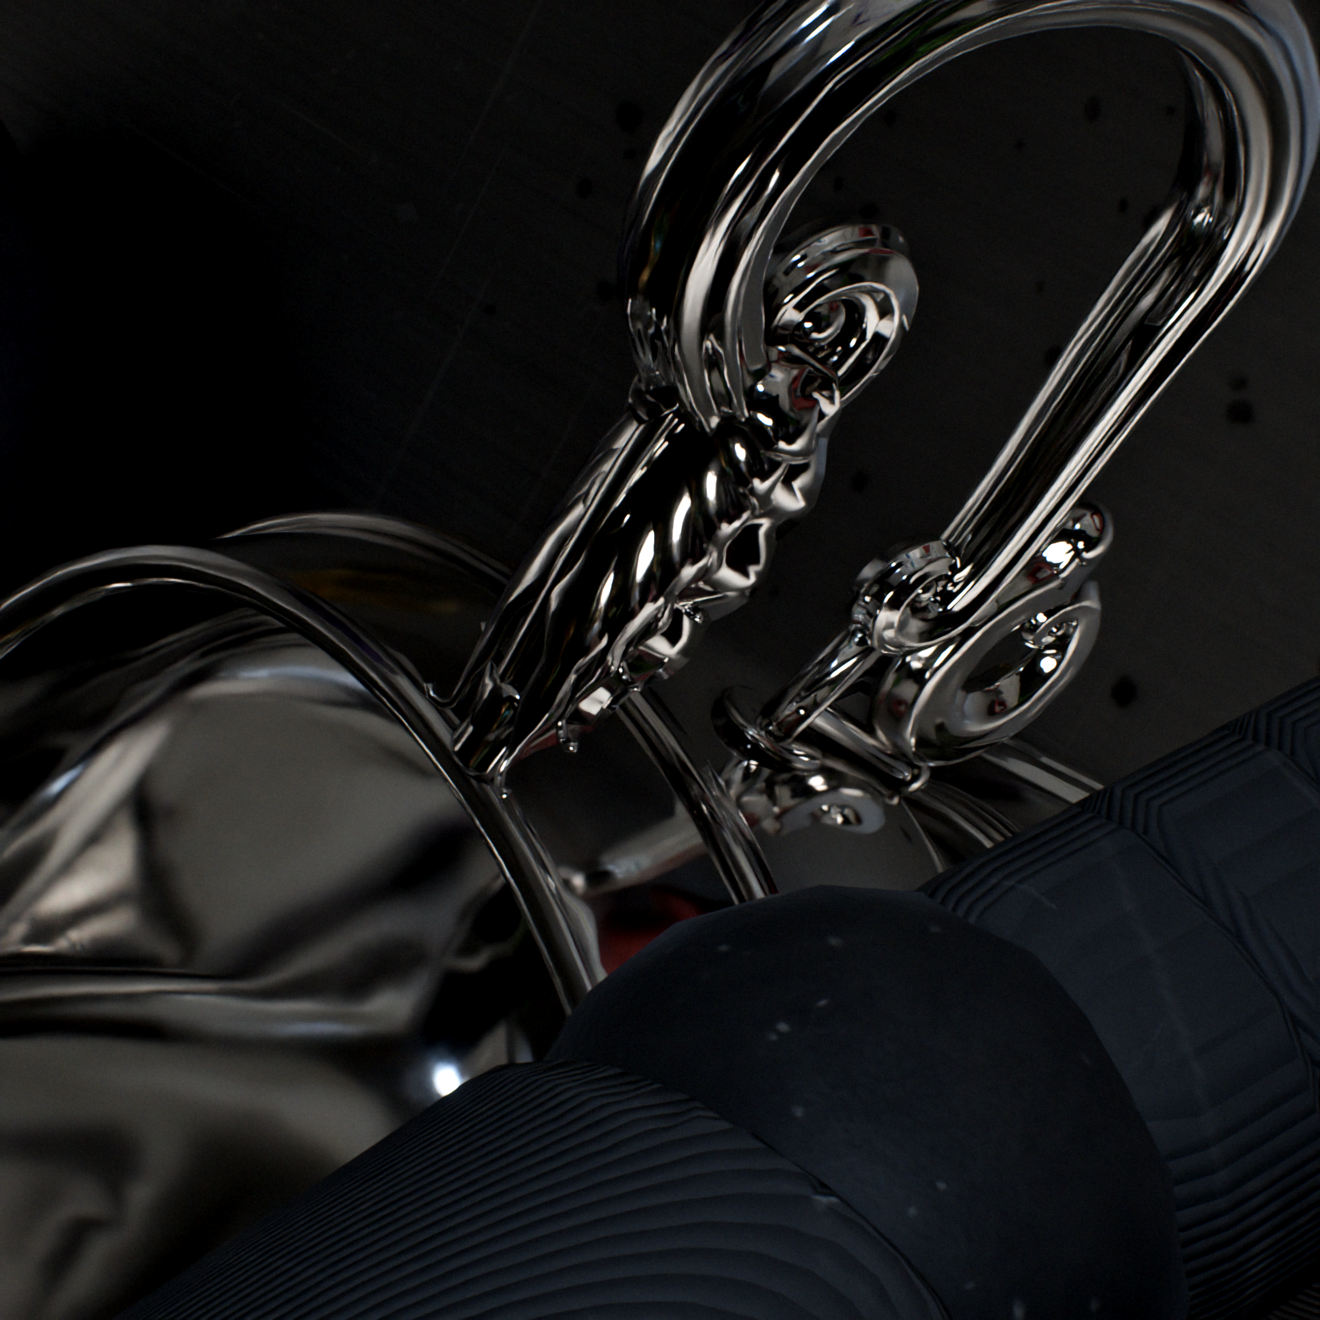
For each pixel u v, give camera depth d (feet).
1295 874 0.362
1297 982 0.355
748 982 0.337
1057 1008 0.342
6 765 0.899
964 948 0.343
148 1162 0.950
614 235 1.107
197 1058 0.966
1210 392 0.981
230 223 1.201
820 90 0.604
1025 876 0.356
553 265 1.119
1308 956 0.356
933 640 0.793
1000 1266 0.324
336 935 0.979
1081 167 1.015
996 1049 0.335
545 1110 0.323
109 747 0.923
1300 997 0.355
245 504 1.178
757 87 0.605
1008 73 1.034
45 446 1.162
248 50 1.208
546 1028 0.987
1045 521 0.779
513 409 1.120
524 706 0.710
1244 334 0.978
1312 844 0.365
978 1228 0.325
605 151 1.114
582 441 1.102
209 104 1.215
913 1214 0.324
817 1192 0.316
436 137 1.155
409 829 0.977
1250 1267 0.352
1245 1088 0.348
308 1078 0.978
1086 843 0.360
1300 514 0.960
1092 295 1.007
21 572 1.233
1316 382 0.963
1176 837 0.363
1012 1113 0.332
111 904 0.947
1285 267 0.974
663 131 0.620
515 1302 0.296
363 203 1.169
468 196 1.143
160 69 1.231
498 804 0.726
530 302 1.122
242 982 0.972
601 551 0.688
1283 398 0.968
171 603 0.891
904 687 0.815
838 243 0.659
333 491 1.157
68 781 0.920
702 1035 0.333
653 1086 0.326
